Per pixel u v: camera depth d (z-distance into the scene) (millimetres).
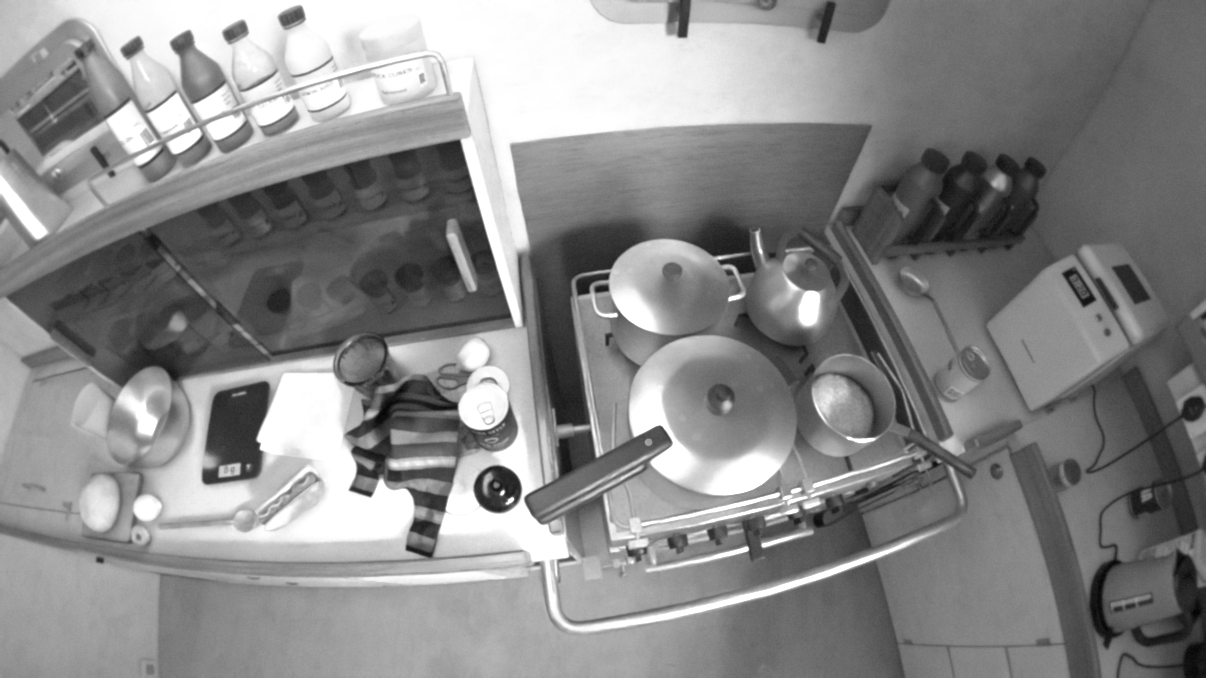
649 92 703
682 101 725
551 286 1102
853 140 824
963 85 705
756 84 707
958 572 897
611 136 765
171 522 666
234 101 475
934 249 928
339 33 517
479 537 687
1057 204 947
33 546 717
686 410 586
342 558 660
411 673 1237
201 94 424
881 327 897
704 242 1049
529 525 698
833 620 1292
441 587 1407
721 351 637
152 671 1031
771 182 908
